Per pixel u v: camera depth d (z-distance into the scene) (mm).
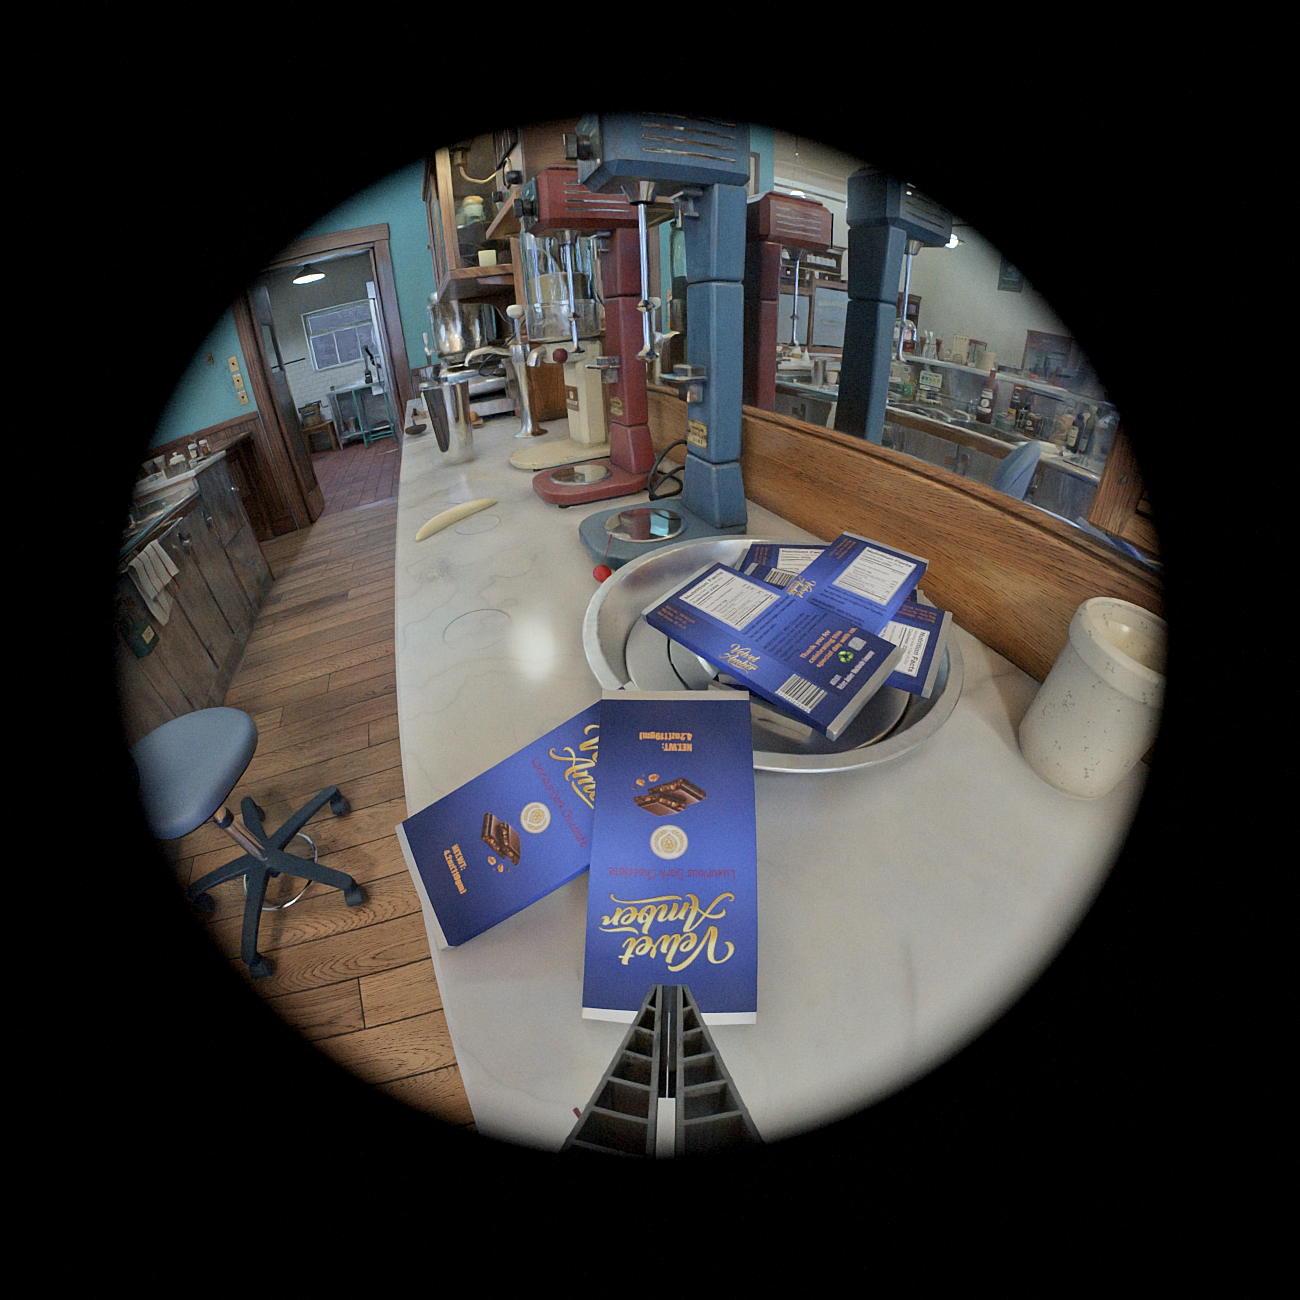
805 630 300
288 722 1582
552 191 437
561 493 665
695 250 389
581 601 471
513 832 234
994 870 217
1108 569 258
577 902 230
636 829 217
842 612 316
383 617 2164
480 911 209
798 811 269
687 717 244
